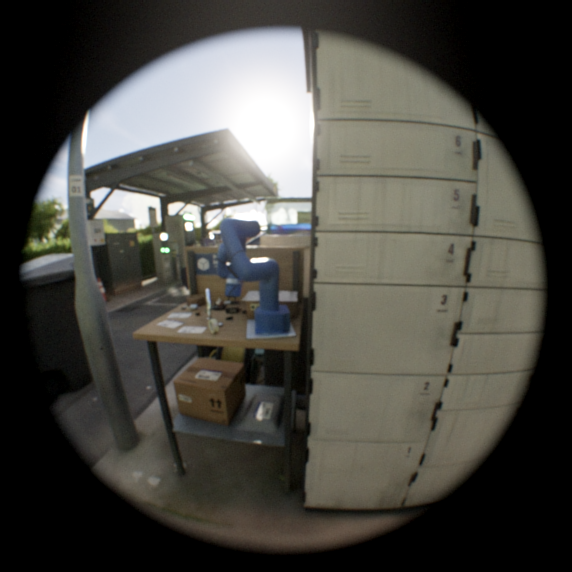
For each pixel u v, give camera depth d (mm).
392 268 631
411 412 733
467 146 528
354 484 843
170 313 1145
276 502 1034
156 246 5949
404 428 750
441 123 524
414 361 687
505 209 551
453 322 645
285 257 1250
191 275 1307
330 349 711
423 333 663
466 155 534
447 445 753
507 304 611
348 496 865
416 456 777
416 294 639
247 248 1262
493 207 556
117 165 4030
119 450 1261
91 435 1331
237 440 1042
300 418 1618
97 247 4427
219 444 1386
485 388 683
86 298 1050
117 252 4943
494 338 642
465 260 598
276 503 1029
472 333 654
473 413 711
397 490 832
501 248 578
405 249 614
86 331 1072
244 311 1138
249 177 6503
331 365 724
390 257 624
